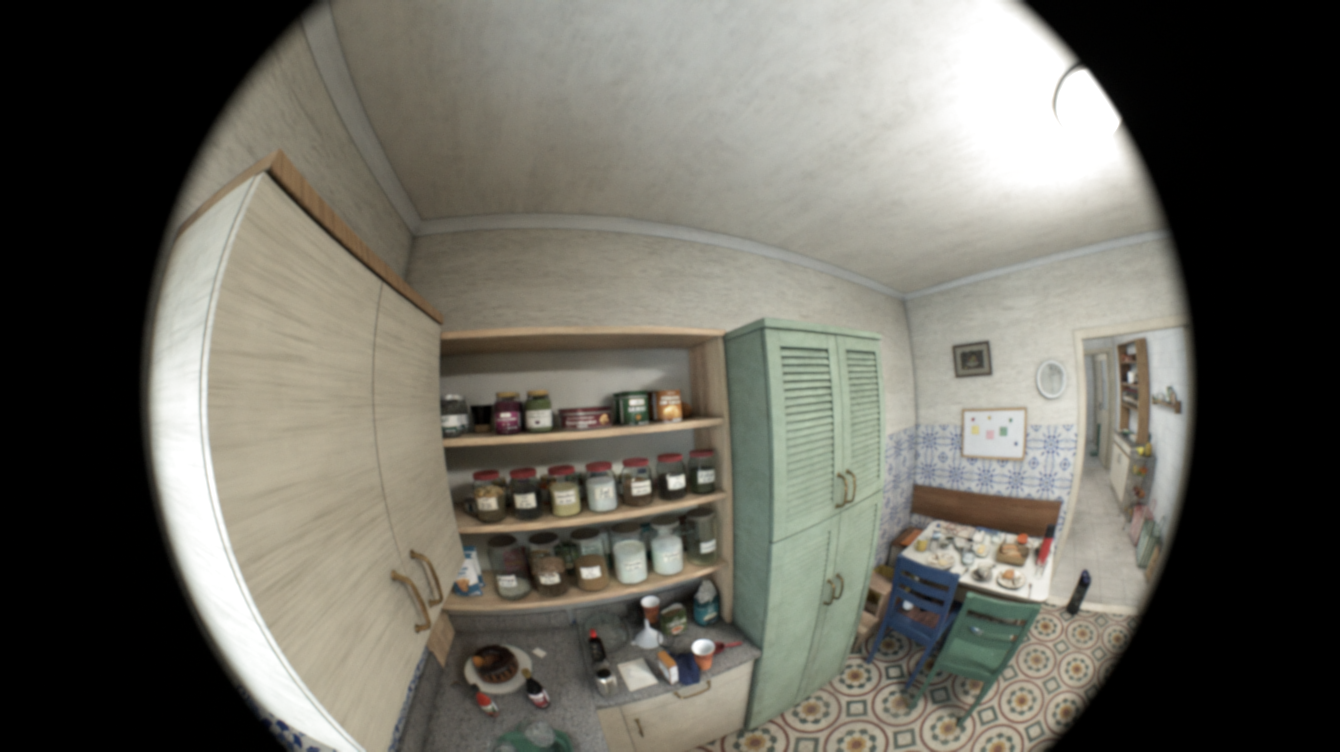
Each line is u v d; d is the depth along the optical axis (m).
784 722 0.841
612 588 0.883
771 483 0.843
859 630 1.253
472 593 0.725
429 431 0.595
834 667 1.008
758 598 0.870
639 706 0.657
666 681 0.702
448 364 0.930
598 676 0.664
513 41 0.279
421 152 0.512
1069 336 0.715
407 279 0.866
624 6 0.248
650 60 0.416
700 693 0.698
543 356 1.071
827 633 0.949
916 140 0.527
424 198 0.724
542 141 0.653
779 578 0.833
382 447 0.370
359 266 0.279
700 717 0.737
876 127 0.540
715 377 1.087
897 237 1.212
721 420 1.042
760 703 0.805
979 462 1.506
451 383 0.932
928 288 1.883
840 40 0.275
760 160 0.814
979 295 1.445
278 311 0.122
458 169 0.656
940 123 0.405
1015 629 0.331
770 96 0.522
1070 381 0.734
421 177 0.616
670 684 0.686
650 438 1.209
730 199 1.068
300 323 0.165
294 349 0.158
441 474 0.635
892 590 1.125
